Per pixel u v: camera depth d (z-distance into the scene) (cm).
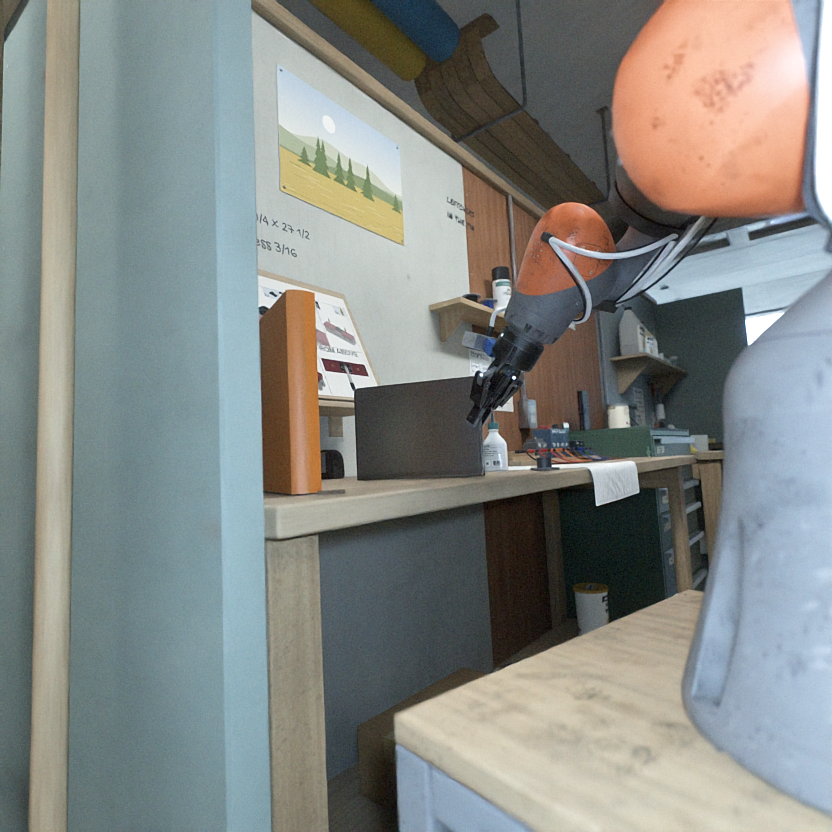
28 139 76.2
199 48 47.3
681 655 36.7
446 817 27.0
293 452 59.6
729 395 29.4
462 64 192.2
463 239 189.0
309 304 62.1
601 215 307.6
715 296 373.5
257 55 123.3
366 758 103.8
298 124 130.9
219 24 46.2
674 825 20.3
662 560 193.4
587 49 246.2
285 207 125.5
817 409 23.4
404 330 156.9
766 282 451.6
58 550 48.0
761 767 22.4
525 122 217.7
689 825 20.2
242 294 45.4
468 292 188.1
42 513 47.9
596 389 283.3
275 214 122.9
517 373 90.0
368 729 104.3
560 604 205.9
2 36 72.3
